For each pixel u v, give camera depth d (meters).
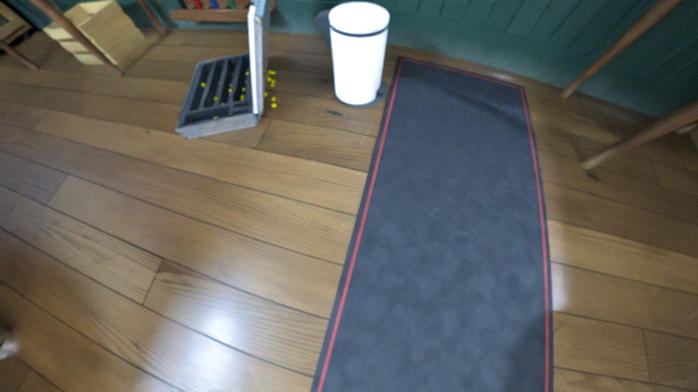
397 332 0.450
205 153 0.641
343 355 0.431
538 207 0.568
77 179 0.607
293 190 0.590
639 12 0.500
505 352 0.426
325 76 0.778
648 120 0.740
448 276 0.498
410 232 0.541
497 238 0.533
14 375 0.377
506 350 0.428
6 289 0.457
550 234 0.540
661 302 0.457
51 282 0.471
